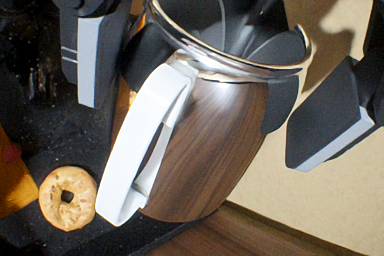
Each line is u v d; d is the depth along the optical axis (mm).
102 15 64
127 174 79
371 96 75
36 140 361
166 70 77
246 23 144
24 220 351
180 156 99
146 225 431
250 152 105
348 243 338
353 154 294
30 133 355
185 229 421
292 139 108
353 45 254
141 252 381
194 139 94
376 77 75
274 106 93
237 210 509
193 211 128
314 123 97
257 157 114
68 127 388
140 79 90
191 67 82
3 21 316
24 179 351
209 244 383
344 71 88
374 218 296
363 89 79
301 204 381
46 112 367
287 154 108
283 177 390
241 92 85
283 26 126
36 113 359
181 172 105
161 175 108
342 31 257
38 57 353
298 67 90
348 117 80
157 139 97
